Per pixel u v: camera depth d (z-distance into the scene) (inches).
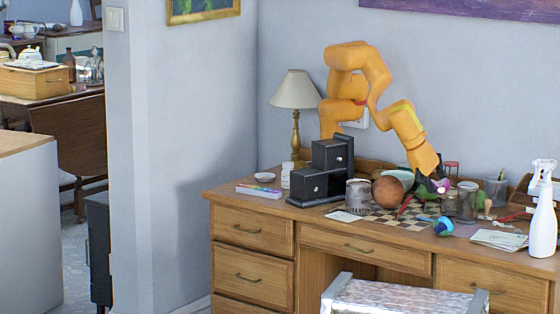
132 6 155.81
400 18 160.73
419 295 119.28
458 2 153.31
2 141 182.37
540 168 129.65
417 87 161.33
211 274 164.21
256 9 176.48
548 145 150.41
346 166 155.46
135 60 157.82
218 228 160.29
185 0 162.44
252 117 180.09
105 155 238.31
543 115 149.96
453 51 156.46
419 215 148.84
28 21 306.27
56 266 191.20
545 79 148.71
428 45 158.77
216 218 160.13
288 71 168.11
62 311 190.50
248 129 179.74
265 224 154.53
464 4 152.80
